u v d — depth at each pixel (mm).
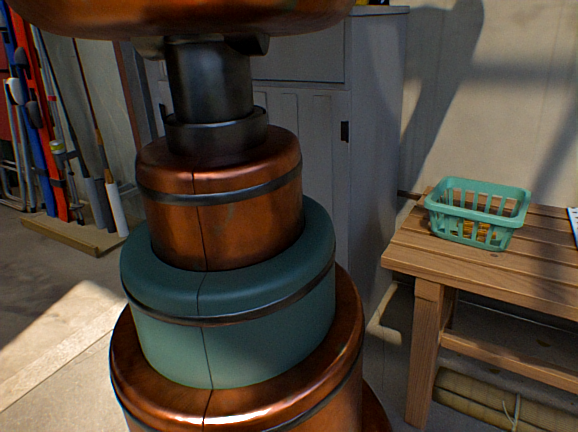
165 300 400
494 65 1007
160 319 412
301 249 459
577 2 880
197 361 425
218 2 280
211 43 389
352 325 520
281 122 918
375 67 913
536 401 954
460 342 949
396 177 1230
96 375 1082
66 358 1143
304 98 862
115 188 1675
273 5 298
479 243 762
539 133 1010
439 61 1071
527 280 675
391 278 1390
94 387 1046
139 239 498
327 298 494
